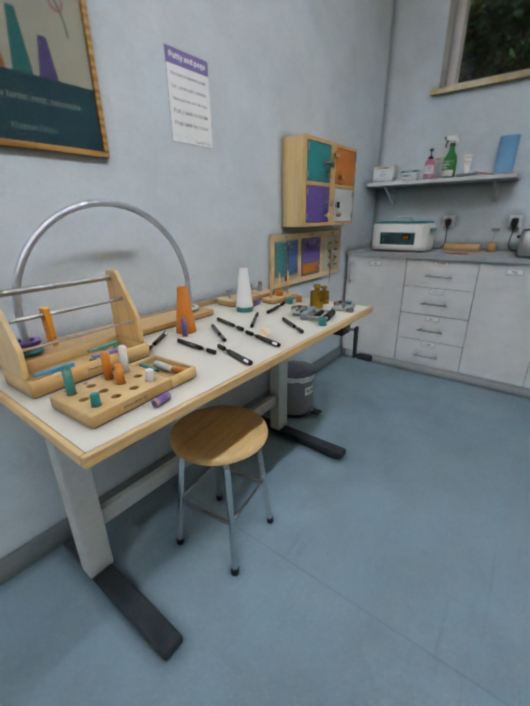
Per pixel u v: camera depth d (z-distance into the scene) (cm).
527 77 219.6
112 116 114.9
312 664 95.6
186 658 97.3
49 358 93.6
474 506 146.1
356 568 121.3
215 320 137.9
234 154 160.2
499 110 232.2
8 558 117.6
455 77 253.8
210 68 140.5
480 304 228.0
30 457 117.4
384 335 274.0
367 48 232.6
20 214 100.8
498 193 245.5
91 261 119.6
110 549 117.9
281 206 195.8
